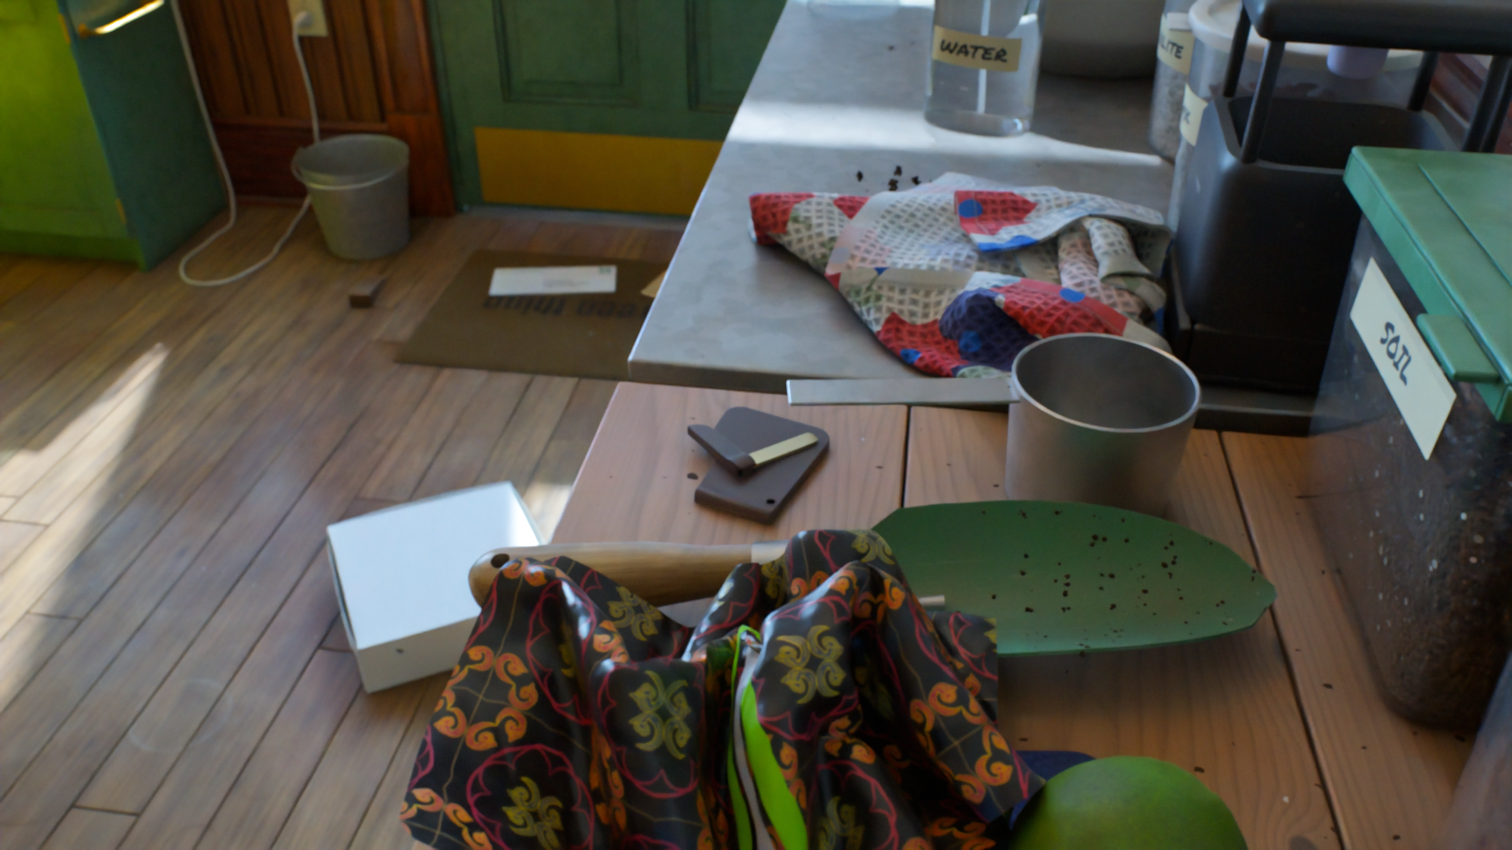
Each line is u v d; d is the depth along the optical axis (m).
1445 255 0.407
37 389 2.091
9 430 1.988
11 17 2.160
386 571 1.591
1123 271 0.632
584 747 0.384
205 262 2.488
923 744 0.357
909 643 0.358
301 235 2.595
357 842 1.337
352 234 2.461
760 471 0.555
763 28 2.379
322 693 1.518
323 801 1.382
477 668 0.382
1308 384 0.614
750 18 2.372
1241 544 0.522
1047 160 0.875
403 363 2.168
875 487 0.554
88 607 1.645
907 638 0.358
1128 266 0.635
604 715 0.352
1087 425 0.485
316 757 1.435
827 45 1.095
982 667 0.431
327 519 1.802
